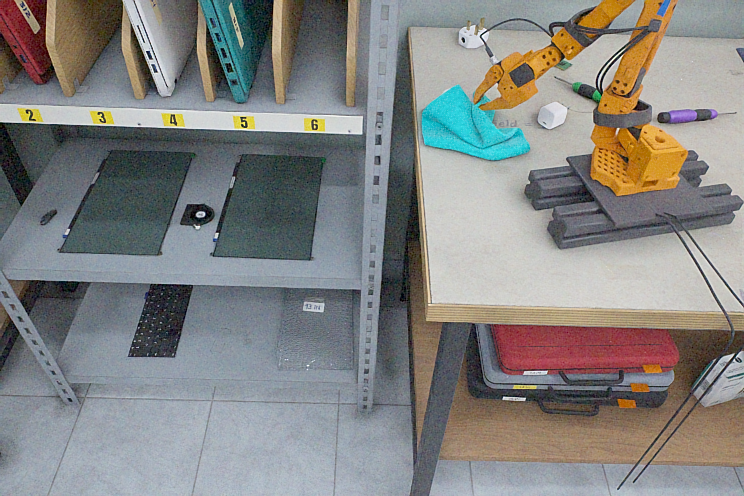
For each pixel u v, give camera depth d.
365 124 0.872
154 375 1.355
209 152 1.357
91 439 1.371
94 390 1.457
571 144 0.932
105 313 1.469
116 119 0.863
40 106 0.849
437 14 1.185
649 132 0.752
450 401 0.917
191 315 1.475
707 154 0.926
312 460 1.355
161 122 0.867
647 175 0.751
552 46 0.778
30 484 1.295
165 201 1.234
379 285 1.117
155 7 0.822
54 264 1.108
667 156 0.731
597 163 0.794
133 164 1.313
